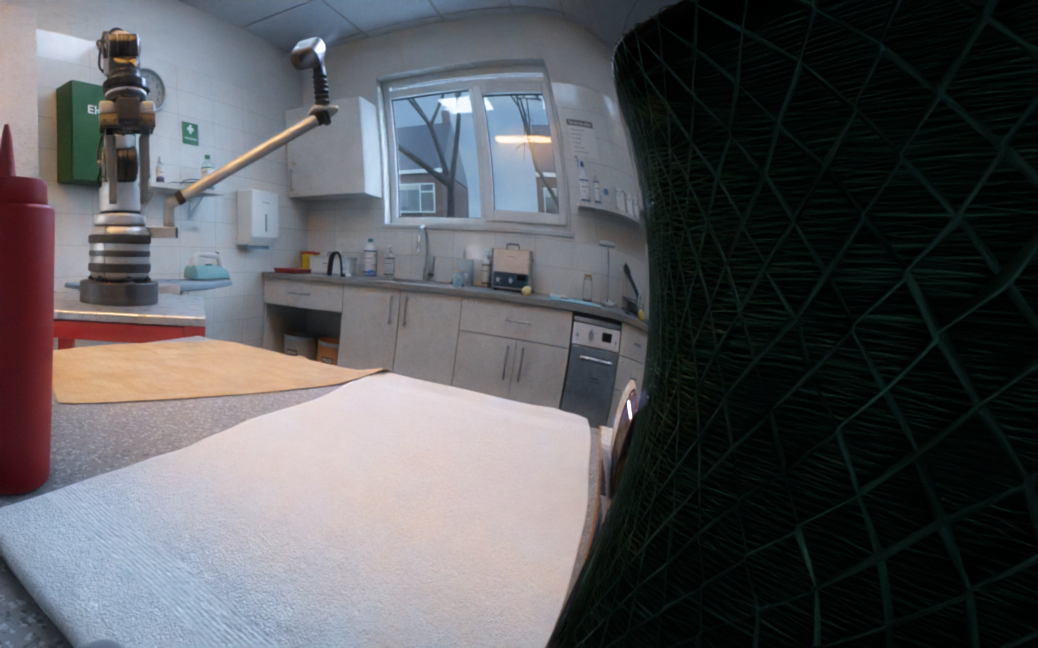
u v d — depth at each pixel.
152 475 0.256
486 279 1.698
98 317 0.831
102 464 0.287
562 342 1.004
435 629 0.093
